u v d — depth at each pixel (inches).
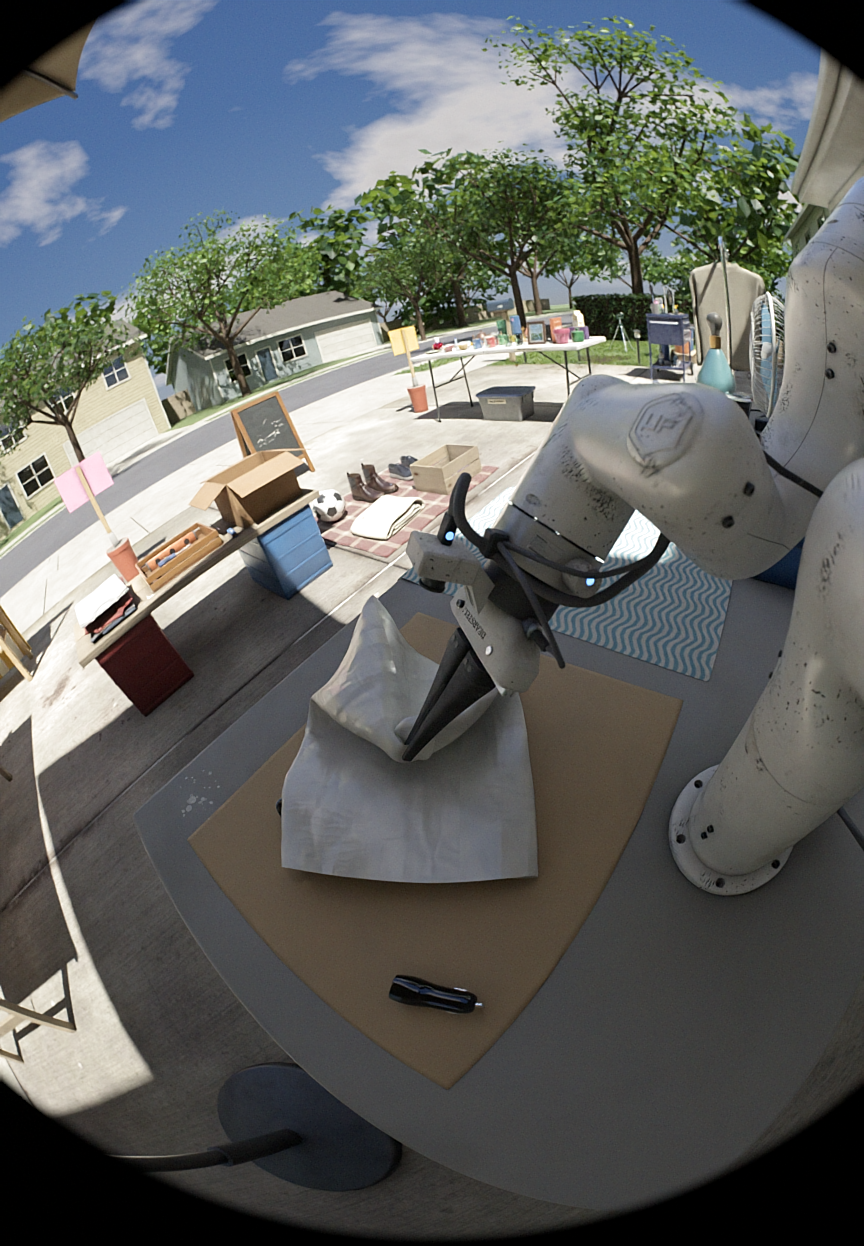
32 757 53.92
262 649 69.44
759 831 6.60
